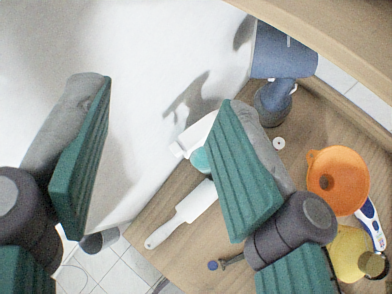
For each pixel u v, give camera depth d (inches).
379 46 5.06
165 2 6.44
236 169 2.45
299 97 21.16
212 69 13.11
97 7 4.71
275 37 10.66
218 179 2.86
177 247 19.20
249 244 2.31
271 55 10.76
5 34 3.32
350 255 10.20
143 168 14.24
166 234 18.35
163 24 7.11
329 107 20.52
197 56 10.58
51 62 4.65
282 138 18.77
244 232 2.19
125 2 5.27
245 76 20.38
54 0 3.72
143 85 8.58
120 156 10.69
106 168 10.24
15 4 3.14
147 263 51.98
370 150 18.93
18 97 4.41
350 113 18.78
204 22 9.02
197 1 7.64
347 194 16.54
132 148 11.23
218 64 13.35
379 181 18.09
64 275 53.32
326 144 19.71
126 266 52.33
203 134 10.34
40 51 4.22
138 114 9.66
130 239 19.87
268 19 6.38
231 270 18.12
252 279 17.68
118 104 8.03
